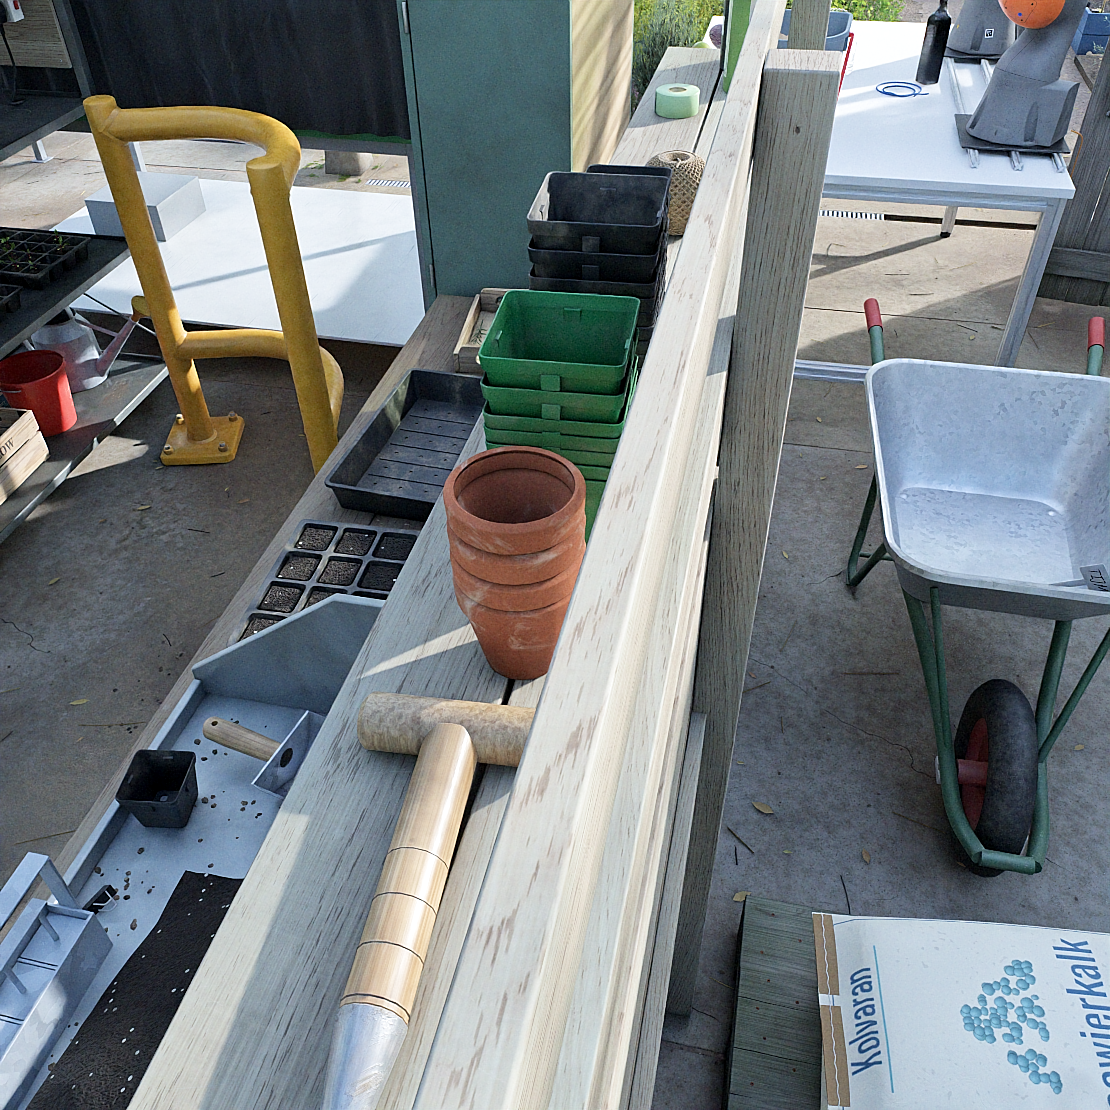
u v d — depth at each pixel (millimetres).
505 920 247
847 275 4104
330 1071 426
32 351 3039
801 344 3686
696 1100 1729
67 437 3033
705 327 520
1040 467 2406
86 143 5510
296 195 4264
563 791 275
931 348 3645
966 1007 1392
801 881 2040
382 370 3606
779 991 1724
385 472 1641
